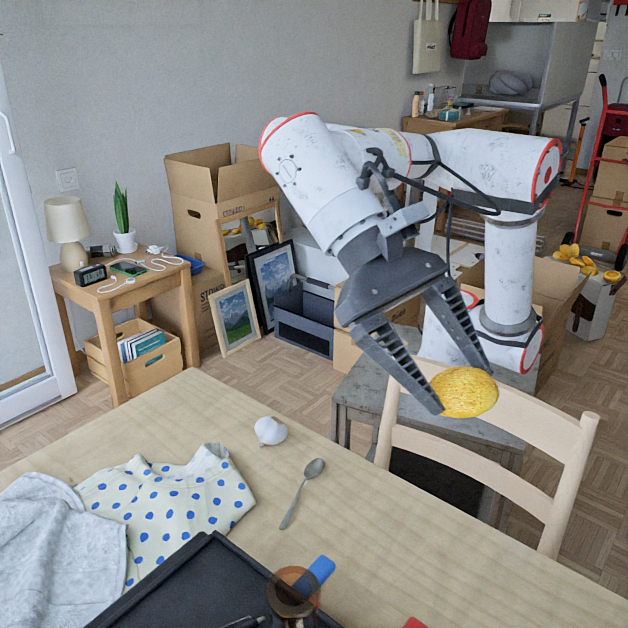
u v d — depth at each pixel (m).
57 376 2.157
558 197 4.836
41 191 2.118
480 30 4.069
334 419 1.324
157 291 2.143
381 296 0.544
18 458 1.929
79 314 2.406
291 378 2.365
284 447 0.882
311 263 2.875
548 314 2.371
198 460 0.811
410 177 0.939
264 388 2.300
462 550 0.711
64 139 2.127
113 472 0.797
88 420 2.113
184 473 0.800
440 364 1.008
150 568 0.672
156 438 0.901
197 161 2.632
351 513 0.764
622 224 3.601
